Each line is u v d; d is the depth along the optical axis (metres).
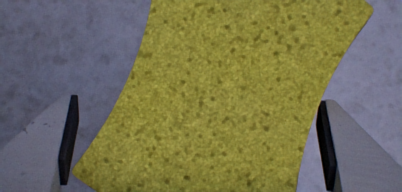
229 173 0.267
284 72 0.270
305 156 0.497
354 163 0.257
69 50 0.508
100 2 0.515
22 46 0.508
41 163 0.253
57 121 0.270
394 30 0.516
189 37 0.272
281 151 0.268
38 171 0.250
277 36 0.271
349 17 0.271
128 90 0.271
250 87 0.270
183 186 0.268
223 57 0.271
